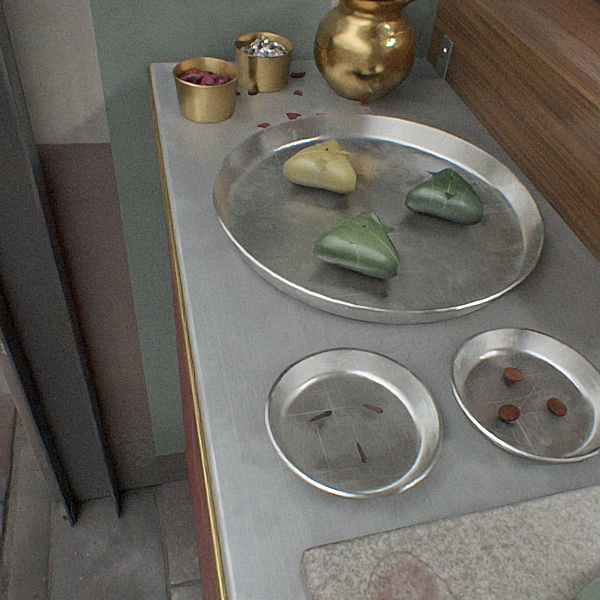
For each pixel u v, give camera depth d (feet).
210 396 1.139
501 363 1.253
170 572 3.650
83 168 2.378
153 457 3.814
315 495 1.017
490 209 1.636
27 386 2.942
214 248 1.435
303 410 1.131
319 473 1.042
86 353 3.064
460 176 1.569
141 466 3.851
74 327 2.740
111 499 3.939
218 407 1.123
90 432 3.461
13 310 2.741
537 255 1.406
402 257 1.464
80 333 2.919
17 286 2.656
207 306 1.301
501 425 1.145
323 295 1.254
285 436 1.087
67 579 3.574
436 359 1.250
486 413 1.161
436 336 1.295
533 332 1.259
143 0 2.018
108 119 2.267
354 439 1.096
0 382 4.498
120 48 2.105
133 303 2.910
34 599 3.482
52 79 2.124
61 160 2.335
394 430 1.117
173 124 1.812
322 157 1.575
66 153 2.320
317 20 2.194
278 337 1.256
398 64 1.875
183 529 3.838
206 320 1.272
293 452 1.067
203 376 1.170
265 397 1.148
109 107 2.237
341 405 1.146
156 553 3.722
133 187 2.486
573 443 1.129
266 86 1.982
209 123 1.833
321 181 1.582
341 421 1.121
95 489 3.864
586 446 1.116
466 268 1.456
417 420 1.131
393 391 1.176
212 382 1.162
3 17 1.912
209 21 2.111
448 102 2.061
